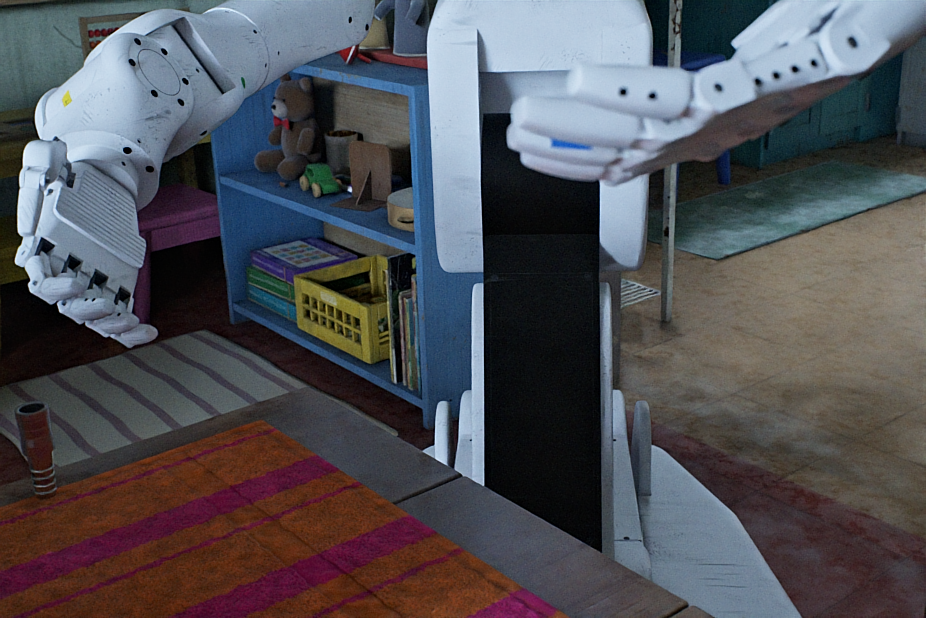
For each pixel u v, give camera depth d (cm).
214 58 94.6
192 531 64.3
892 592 185.0
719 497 214.0
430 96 106.0
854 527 203.2
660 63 390.1
